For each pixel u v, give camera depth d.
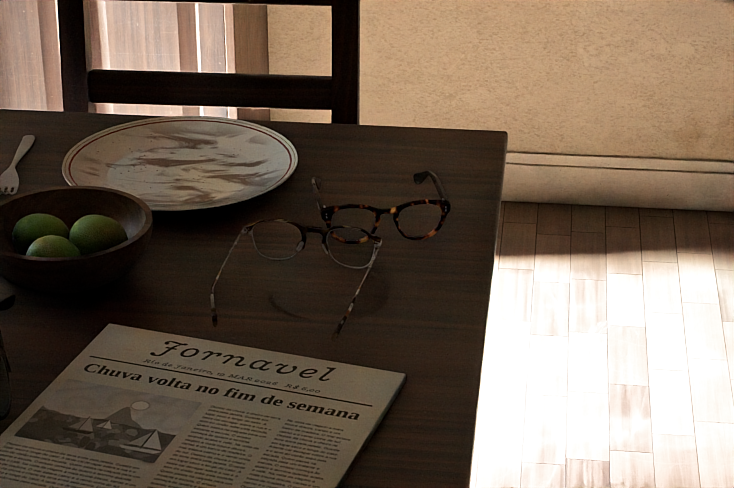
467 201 1.865
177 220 1.823
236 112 3.251
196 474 1.383
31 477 1.380
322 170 1.939
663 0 3.445
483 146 2.000
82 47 2.250
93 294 1.675
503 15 3.497
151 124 2.013
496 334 3.148
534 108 3.578
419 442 1.439
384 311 1.643
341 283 1.695
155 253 1.754
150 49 3.221
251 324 1.621
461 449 1.430
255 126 2.002
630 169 3.600
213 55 3.210
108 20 3.206
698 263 3.402
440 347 1.581
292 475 1.382
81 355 1.553
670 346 3.109
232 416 1.461
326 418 1.458
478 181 1.912
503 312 3.223
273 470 1.388
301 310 1.645
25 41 3.267
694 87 3.518
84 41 2.247
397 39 3.546
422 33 3.534
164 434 1.436
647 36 3.482
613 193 3.625
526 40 3.515
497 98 3.578
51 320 1.628
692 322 3.188
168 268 1.724
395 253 1.753
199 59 3.219
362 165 1.952
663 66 3.506
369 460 1.415
